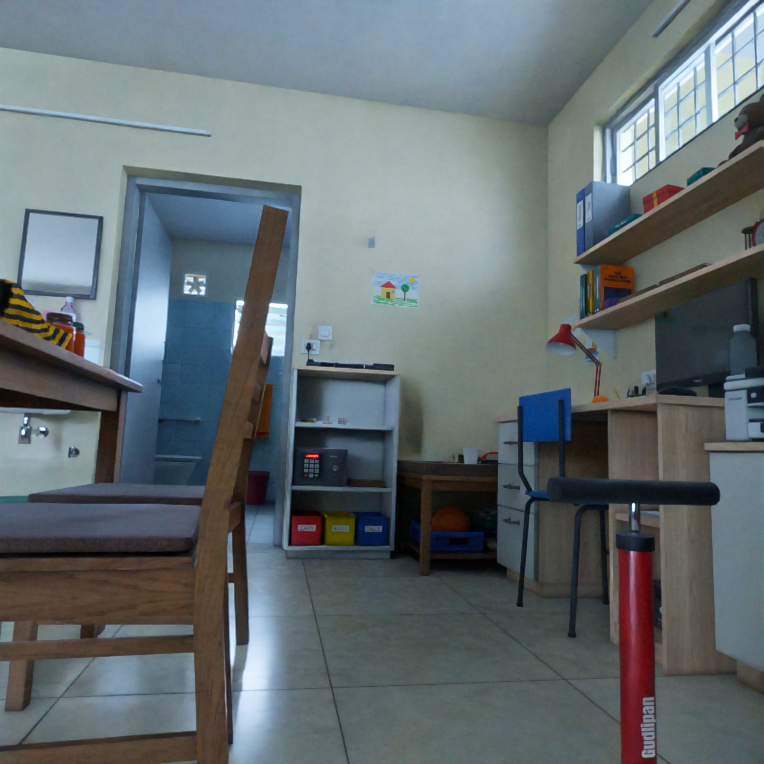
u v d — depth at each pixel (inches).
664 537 61.27
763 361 78.92
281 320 248.29
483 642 68.31
